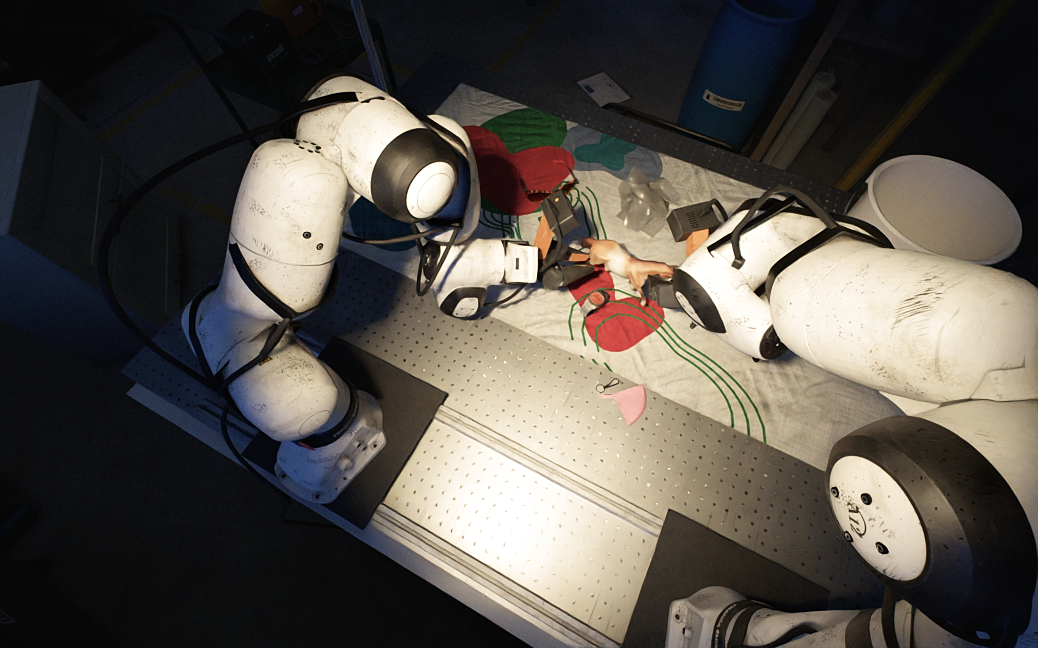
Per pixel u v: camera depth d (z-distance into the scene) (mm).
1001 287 264
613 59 2954
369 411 855
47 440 1817
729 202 1213
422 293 736
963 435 242
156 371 986
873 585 811
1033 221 2363
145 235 2009
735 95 2086
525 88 1421
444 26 3106
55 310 1646
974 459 227
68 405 1883
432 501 869
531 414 948
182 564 1622
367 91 483
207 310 536
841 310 329
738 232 541
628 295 1080
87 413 1868
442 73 1452
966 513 217
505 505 867
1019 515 212
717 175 1257
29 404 1884
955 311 267
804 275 378
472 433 899
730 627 626
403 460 868
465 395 966
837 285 339
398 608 1566
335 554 1640
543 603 769
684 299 619
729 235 578
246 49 1562
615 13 3190
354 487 846
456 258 763
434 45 3009
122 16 3133
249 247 460
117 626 1537
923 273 293
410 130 458
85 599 1571
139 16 3135
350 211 1190
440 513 860
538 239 815
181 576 1605
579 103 1391
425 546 807
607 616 787
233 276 484
